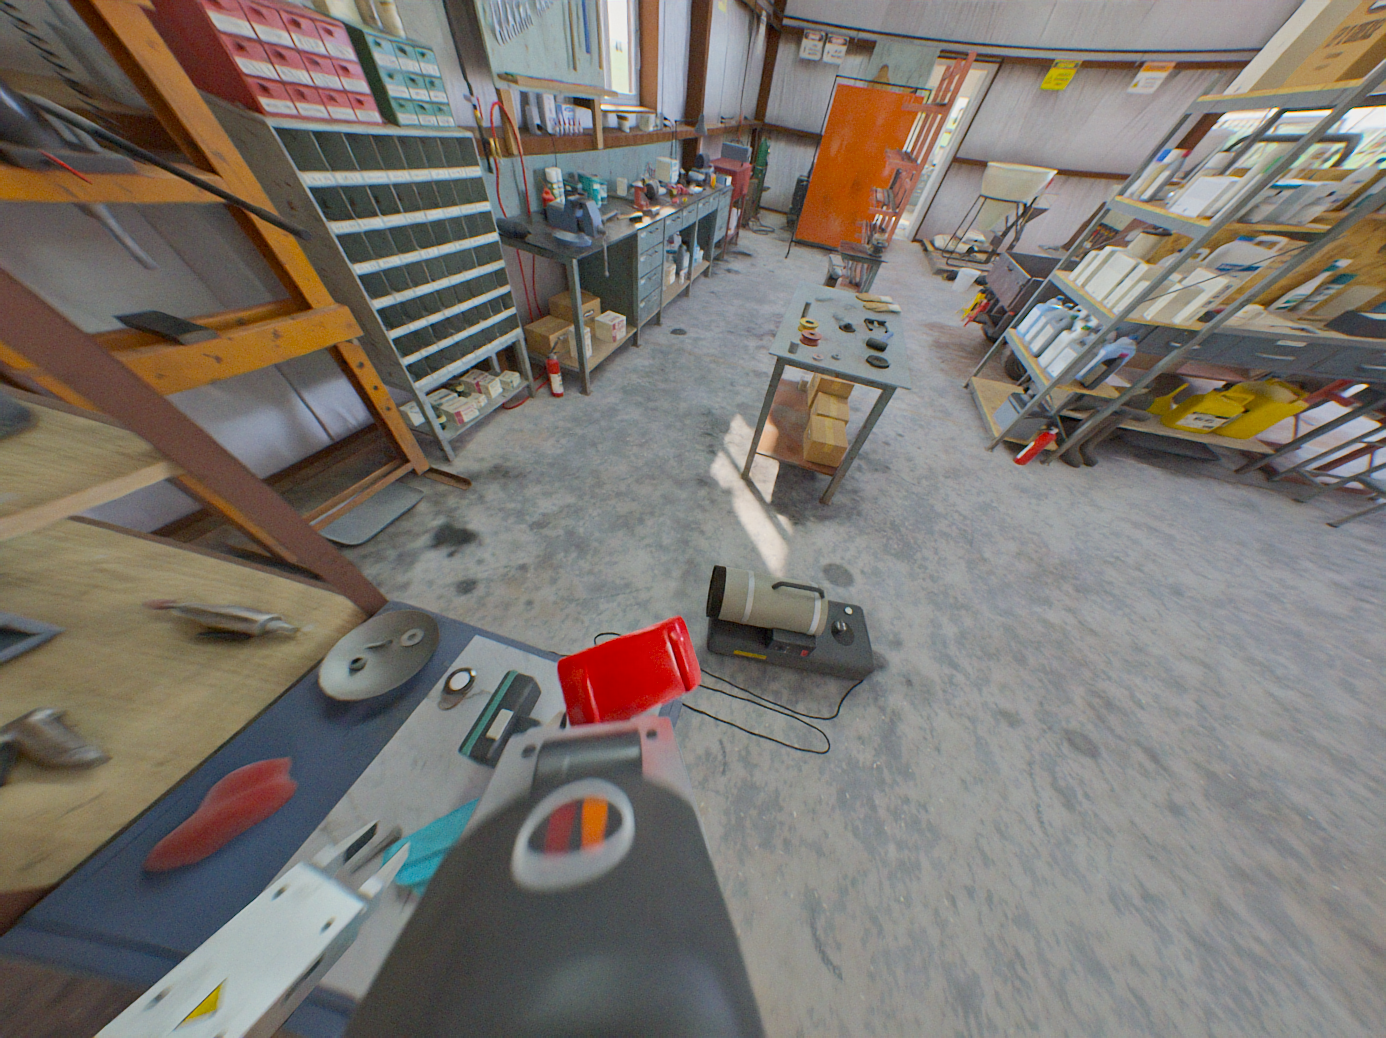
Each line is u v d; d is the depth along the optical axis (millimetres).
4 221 1301
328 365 2002
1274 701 1971
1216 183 2281
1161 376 4664
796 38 7371
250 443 1834
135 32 1100
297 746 590
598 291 3386
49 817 553
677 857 79
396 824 545
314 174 1389
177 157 1506
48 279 1363
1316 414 4266
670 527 2137
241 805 523
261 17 1269
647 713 667
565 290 3594
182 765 586
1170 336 2866
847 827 1353
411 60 1608
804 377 3002
